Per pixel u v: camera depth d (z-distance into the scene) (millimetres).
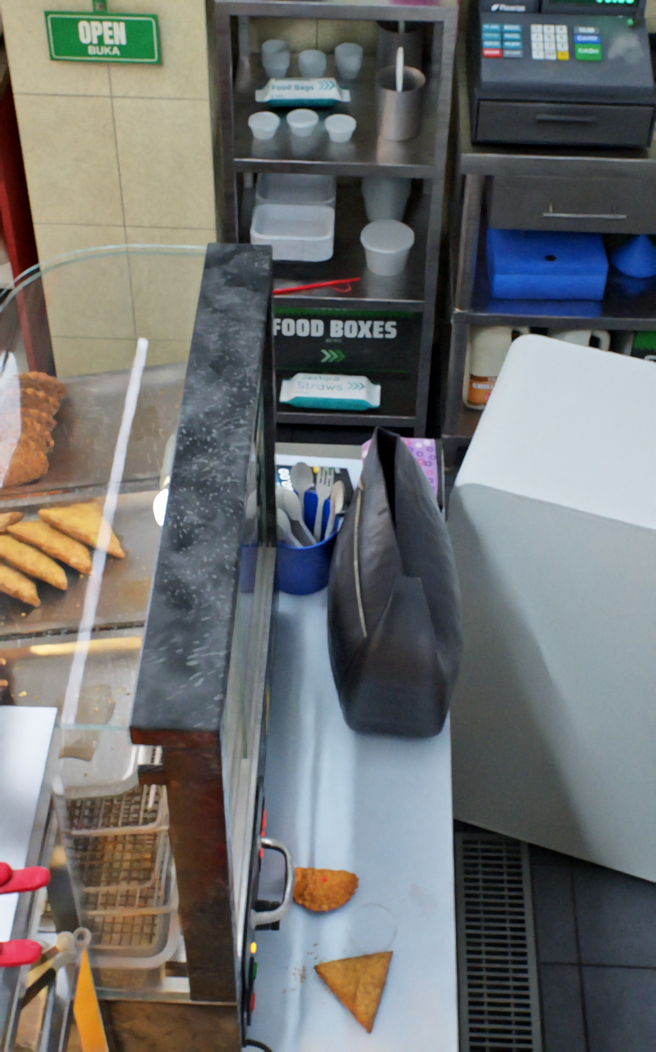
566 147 2859
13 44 2818
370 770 1847
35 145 2972
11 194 3105
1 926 1005
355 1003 1611
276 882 1734
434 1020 1617
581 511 2136
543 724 2494
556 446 2229
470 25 2985
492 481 2173
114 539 1511
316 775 1841
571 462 2204
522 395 2311
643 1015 2521
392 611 1778
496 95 2787
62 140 2962
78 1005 1415
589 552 2185
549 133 2825
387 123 2958
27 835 1055
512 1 2883
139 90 2877
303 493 2050
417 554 1899
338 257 3258
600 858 2698
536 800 2646
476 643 2414
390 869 1749
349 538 1939
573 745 2504
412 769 1849
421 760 1859
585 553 2190
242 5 2693
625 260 3223
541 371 2353
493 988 2569
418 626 1777
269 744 1873
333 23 3188
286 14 2703
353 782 1834
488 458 2208
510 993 2546
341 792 1824
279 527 1948
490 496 2179
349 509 1984
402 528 1904
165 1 2745
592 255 3123
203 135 2942
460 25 3181
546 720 2484
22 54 2832
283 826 1788
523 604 2311
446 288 3599
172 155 2977
